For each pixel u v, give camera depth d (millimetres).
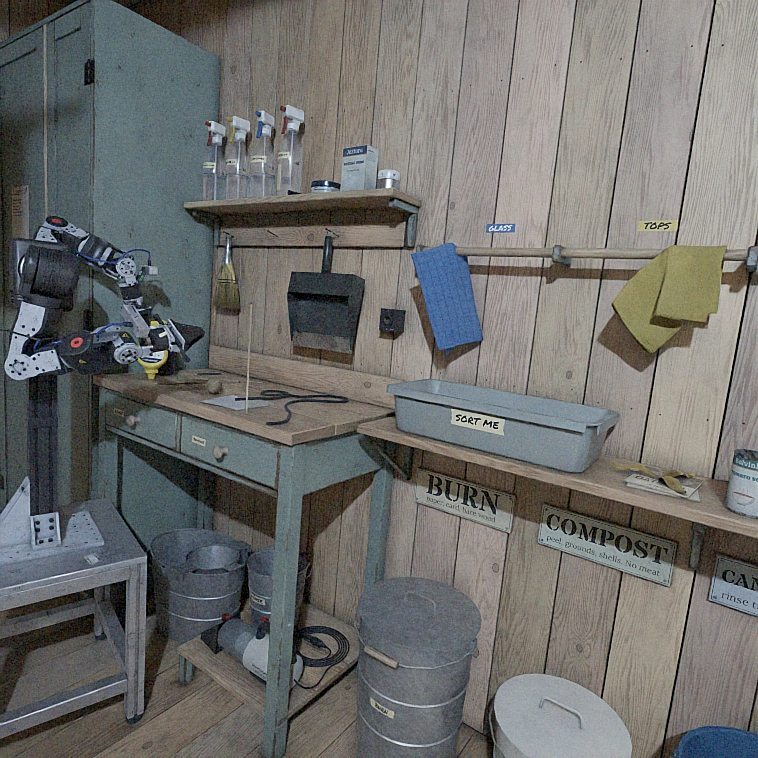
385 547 1579
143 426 1535
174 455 1452
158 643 1697
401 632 1209
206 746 1329
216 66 1872
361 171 1431
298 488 1212
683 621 1136
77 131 1642
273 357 1803
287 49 1696
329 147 1620
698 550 1006
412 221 1440
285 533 1210
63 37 1652
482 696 1437
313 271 1694
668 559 1136
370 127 1528
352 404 1544
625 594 1202
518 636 1364
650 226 1121
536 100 1244
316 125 1645
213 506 2090
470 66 1335
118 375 1687
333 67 1590
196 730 1375
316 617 1715
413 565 1542
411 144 1451
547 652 1332
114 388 1586
